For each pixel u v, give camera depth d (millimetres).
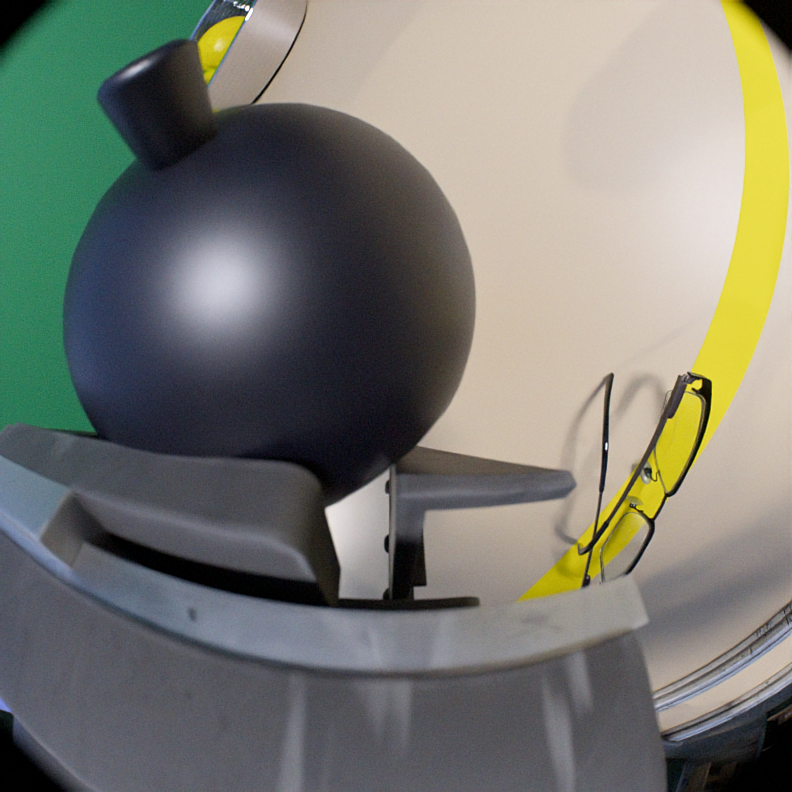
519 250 138
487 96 115
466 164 137
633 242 104
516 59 95
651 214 94
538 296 140
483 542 203
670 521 119
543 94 98
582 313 129
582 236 118
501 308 153
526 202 128
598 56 70
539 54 87
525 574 188
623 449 132
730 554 92
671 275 97
